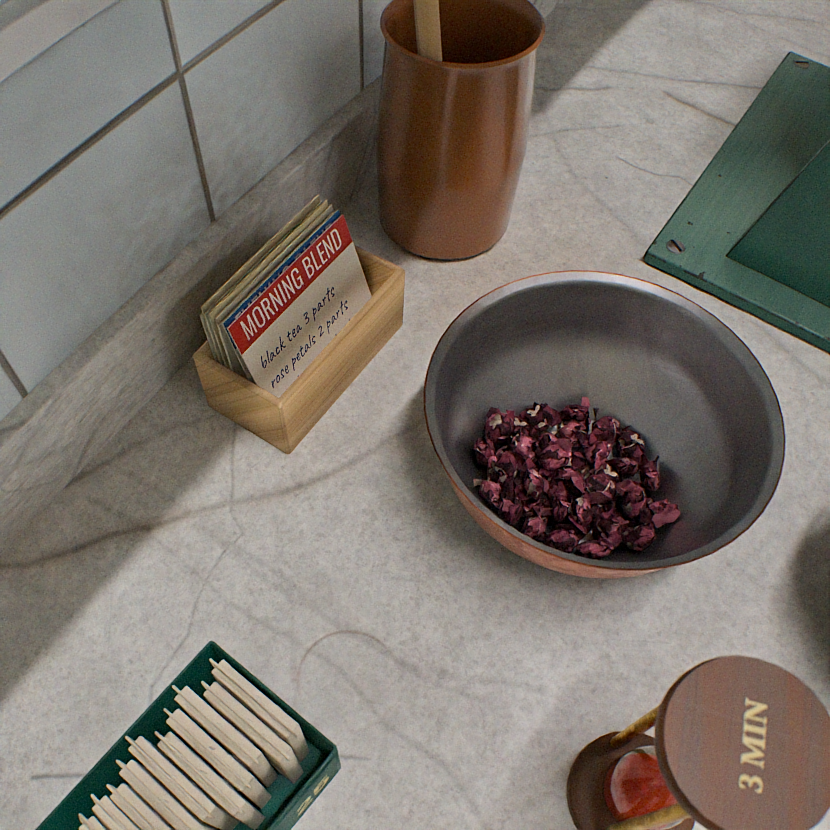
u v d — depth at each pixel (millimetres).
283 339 400
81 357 382
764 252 442
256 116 399
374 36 444
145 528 406
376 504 406
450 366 370
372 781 345
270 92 397
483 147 402
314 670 369
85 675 372
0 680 373
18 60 253
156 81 329
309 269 396
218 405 427
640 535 364
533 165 518
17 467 377
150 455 426
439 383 359
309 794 315
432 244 465
